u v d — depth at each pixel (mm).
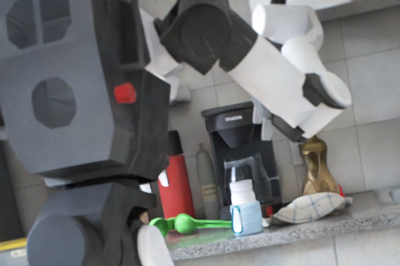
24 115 1348
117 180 1423
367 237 1936
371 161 2450
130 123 1367
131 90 1326
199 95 2488
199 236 2127
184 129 2514
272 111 1491
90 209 1318
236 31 1399
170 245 2053
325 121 1526
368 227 1892
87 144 1327
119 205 1363
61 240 1269
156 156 1452
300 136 1534
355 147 2449
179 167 2342
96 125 1315
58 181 1425
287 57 1624
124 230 1398
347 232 1901
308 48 1609
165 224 2215
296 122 1491
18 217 2635
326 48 2408
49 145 1348
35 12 1317
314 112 1508
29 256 1287
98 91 1300
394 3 2308
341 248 1950
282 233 1924
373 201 2172
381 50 2387
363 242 1940
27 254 1288
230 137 2222
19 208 2650
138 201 1440
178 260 1974
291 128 1510
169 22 1410
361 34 2386
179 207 2352
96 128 1316
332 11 2210
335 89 1491
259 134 2347
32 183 2619
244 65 1422
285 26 1660
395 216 1878
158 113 1448
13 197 2622
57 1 1304
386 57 2388
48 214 1347
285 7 1662
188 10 1330
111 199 1337
